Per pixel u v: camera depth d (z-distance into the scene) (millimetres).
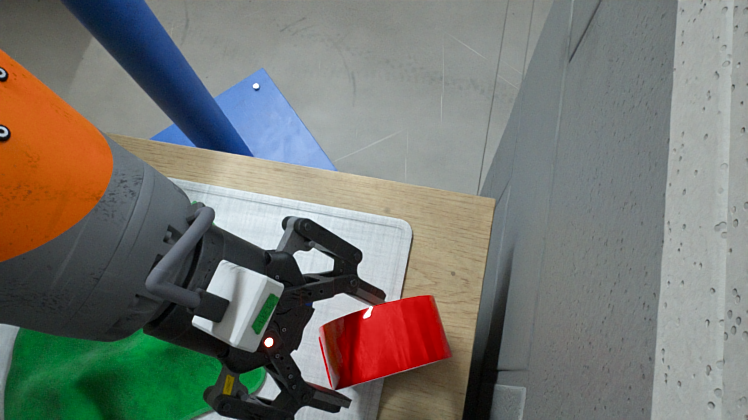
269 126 1539
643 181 223
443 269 497
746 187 149
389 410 465
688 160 184
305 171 533
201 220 242
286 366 347
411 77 1570
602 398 224
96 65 1650
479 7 1624
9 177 211
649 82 237
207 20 1671
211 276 290
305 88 1581
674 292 177
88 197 236
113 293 250
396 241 504
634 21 275
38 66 1662
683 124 193
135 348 460
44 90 243
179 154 547
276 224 516
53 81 1643
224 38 1648
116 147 268
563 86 446
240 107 1563
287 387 355
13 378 475
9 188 211
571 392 268
